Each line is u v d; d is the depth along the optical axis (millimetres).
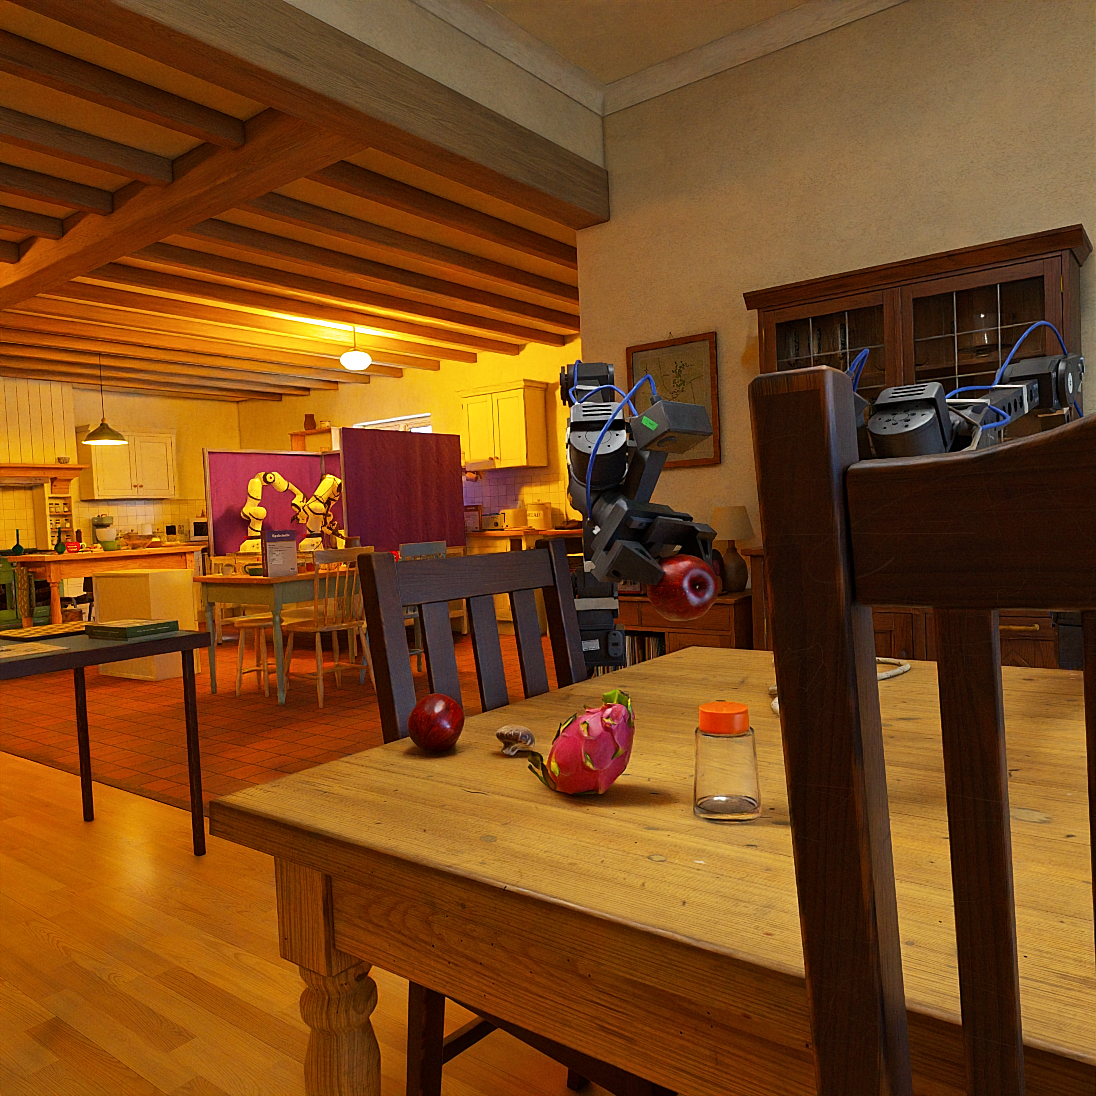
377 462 6771
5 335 6403
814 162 3477
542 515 7582
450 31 3250
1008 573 321
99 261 4366
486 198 4256
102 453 9063
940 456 332
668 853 709
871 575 352
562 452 7724
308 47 2704
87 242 4126
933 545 335
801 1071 577
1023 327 3033
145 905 2407
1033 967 514
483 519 7949
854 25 3353
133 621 2743
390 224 4565
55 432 8583
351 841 772
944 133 3182
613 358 4109
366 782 941
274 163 3285
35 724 4801
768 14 3436
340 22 2832
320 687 4879
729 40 3601
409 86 3049
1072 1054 435
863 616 370
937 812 773
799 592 366
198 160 3523
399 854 736
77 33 2696
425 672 5862
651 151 3921
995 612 336
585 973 683
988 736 342
